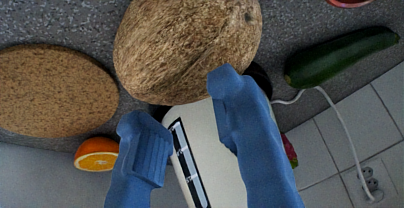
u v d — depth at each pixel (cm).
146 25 15.3
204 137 27.5
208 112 28.2
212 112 28.1
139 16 15.9
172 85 16.5
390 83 44.7
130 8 17.4
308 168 53.4
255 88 11.6
